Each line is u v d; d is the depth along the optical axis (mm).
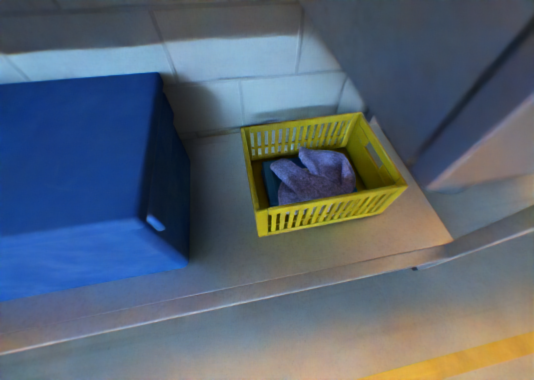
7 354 641
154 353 650
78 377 617
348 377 631
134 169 368
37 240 315
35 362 633
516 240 868
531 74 75
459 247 594
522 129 91
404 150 139
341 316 713
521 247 853
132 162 376
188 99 748
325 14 216
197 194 716
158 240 430
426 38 112
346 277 588
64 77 620
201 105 777
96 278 523
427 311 726
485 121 91
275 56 683
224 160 795
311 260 610
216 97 762
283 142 732
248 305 724
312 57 708
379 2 141
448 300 746
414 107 126
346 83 815
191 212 680
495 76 85
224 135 864
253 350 660
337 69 760
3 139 397
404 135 137
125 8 522
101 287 561
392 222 678
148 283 568
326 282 580
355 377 631
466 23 93
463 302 743
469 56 93
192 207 690
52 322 518
